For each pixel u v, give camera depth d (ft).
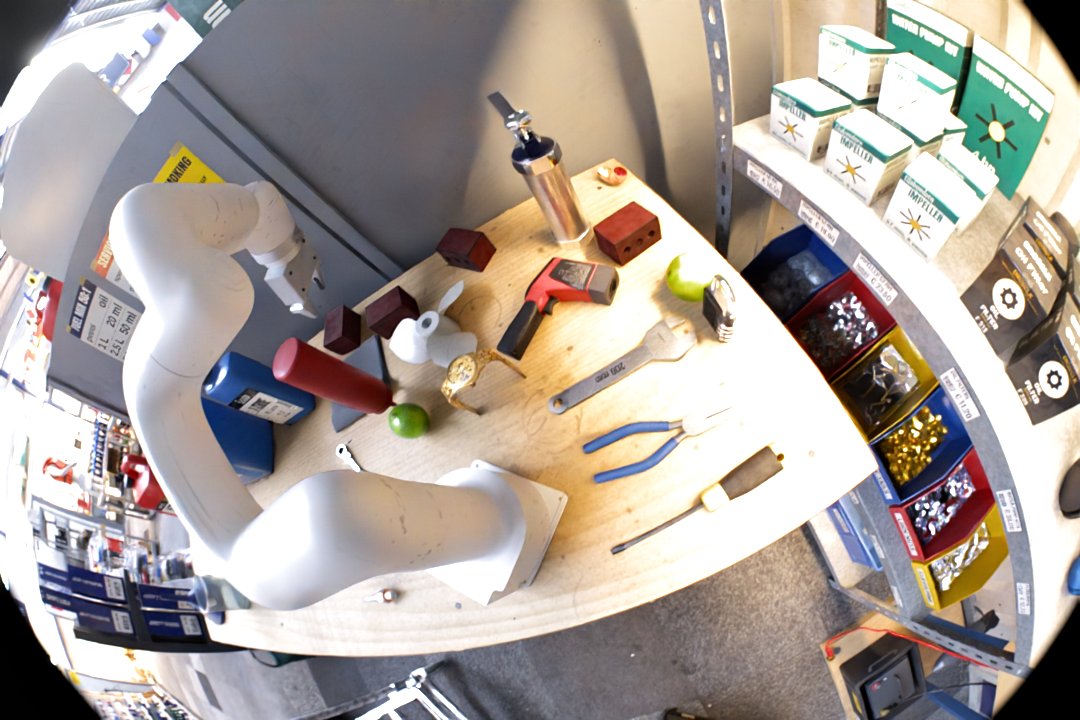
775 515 0.996
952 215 0.602
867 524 1.576
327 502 0.542
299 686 3.531
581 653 3.100
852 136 0.845
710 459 1.166
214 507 0.579
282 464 1.855
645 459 1.215
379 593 1.241
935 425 1.482
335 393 1.285
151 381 0.538
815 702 1.737
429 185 1.860
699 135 2.172
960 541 0.908
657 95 1.813
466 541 0.856
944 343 0.713
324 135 1.355
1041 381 0.362
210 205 0.683
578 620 1.046
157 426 0.549
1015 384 0.496
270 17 0.732
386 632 1.204
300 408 1.825
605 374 1.411
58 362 1.030
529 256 1.845
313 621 1.317
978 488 1.123
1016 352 0.513
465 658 3.395
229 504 0.624
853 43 0.687
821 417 1.072
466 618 1.158
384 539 0.585
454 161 1.795
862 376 1.855
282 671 3.756
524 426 1.458
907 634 1.593
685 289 1.299
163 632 1.867
